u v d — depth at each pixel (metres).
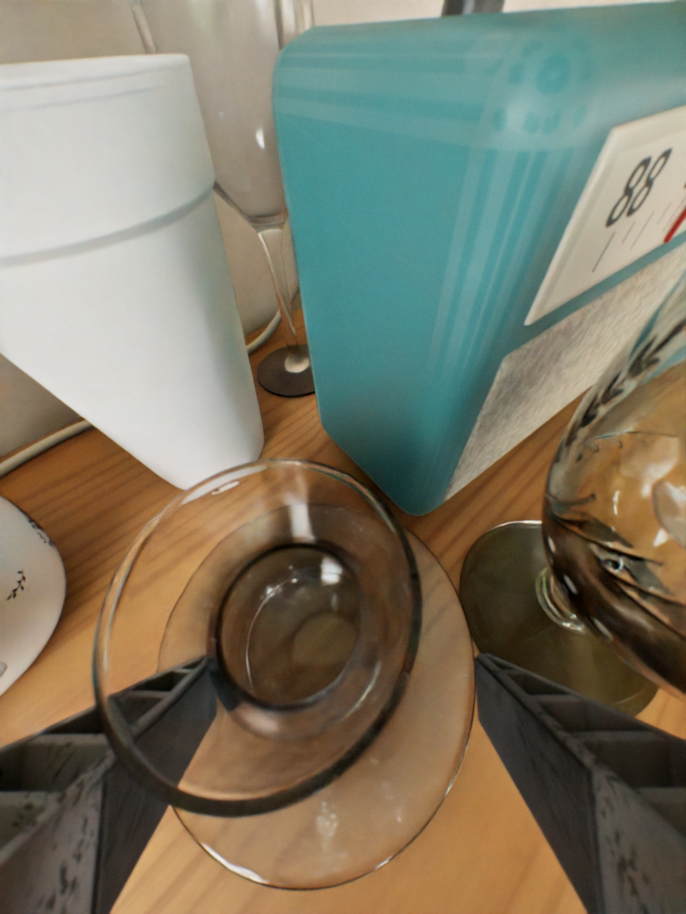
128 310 0.085
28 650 0.113
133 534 0.157
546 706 0.077
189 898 0.090
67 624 0.134
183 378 0.110
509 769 0.082
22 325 0.080
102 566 0.148
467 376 0.078
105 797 0.056
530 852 0.092
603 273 0.078
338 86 0.063
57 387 0.101
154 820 0.069
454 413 0.089
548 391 0.123
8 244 0.064
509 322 0.069
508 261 0.057
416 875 0.091
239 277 0.252
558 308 0.079
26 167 0.058
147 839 0.067
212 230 0.097
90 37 0.144
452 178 0.053
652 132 0.053
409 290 0.073
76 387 0.100
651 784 0.061
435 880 0.090
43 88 0.054
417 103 0.052
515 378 0.089
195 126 0.081
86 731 0.072
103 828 0.055
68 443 0.195
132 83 0.062
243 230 0.234
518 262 0.058
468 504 0.159
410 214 0.063
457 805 0.098
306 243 0.096
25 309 0.076
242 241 0.238
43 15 0.133
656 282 0.117
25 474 0.182
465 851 0.093
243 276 0.253
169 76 0.069
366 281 0.083
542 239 0.056
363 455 0.146
